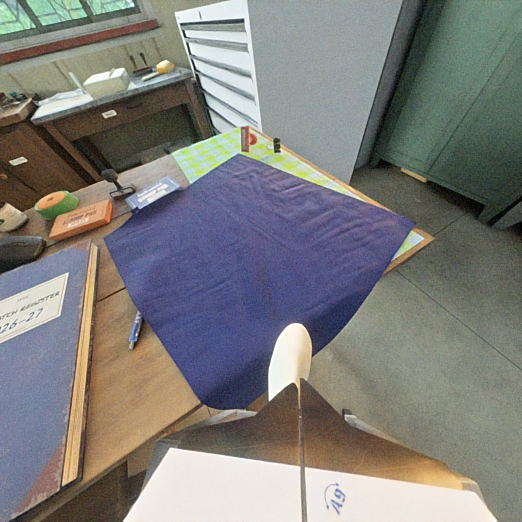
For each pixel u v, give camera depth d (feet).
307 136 3.239
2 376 0.717
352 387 2.564
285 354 0.389
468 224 3.831
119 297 0.942
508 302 2.917
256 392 0.763
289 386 0.310
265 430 0.200
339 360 2.763
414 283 3.276
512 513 1.845
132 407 0.666
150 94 4.071
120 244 1.160
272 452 0.174
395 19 2.628
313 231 1.017
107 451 0.606
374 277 0.825
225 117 4.066
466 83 3.098
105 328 0.855
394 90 4.137
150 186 1.426
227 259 0.985
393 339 2.829
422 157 4.125
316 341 0.751
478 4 2.662
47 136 4.035
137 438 0.615
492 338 2.679
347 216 1.049
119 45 4.516
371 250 0.903
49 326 0.817
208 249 1.043
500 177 3.276
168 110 5.779
